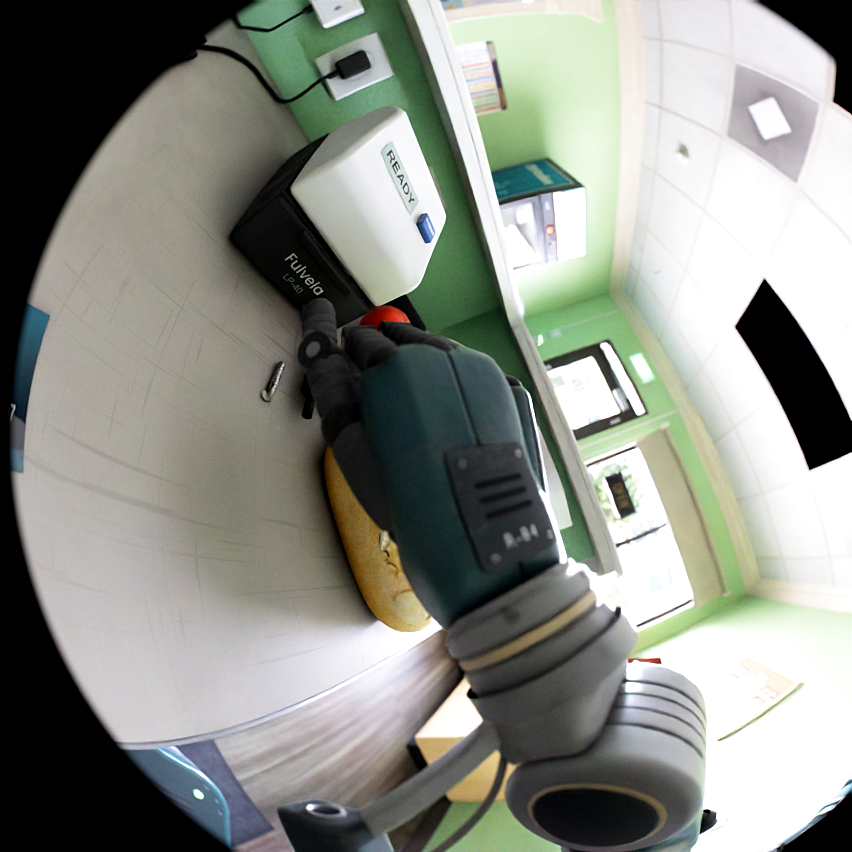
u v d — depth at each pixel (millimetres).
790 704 583
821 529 1258
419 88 226
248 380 132
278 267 150
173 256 72
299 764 426
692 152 1206
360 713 858
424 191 197
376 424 96
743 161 895
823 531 1235
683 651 1811
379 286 202
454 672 1807
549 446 584
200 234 90
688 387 2747
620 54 857
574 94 1237
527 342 598
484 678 75
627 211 2308
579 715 58
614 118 1437
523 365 651
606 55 887
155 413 67
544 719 60
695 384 2601
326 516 169
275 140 154
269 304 160
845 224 521
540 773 53
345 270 185
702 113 877
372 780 617
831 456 1131
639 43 694
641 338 3184
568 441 522
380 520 99
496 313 710
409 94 231
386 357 102
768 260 1169
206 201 88
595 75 1071
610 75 1060
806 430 1329
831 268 749
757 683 911
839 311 812
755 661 1118
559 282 3130
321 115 209
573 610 82
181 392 83
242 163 114
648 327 3113
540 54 907
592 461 2952
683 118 1039
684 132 1131
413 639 200
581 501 485
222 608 73
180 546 65
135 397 56
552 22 636
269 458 136
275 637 92
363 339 116
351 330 128
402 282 207
